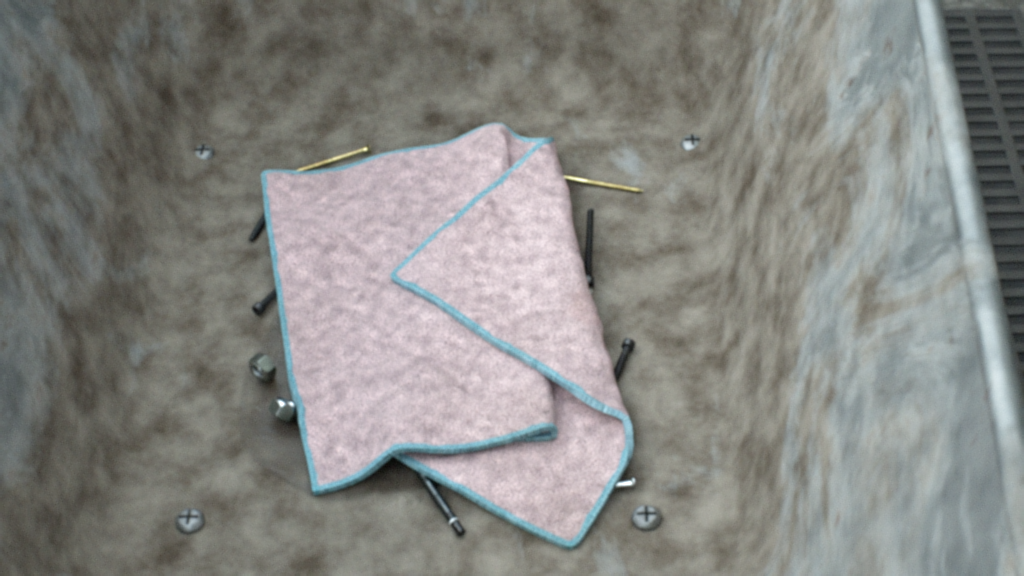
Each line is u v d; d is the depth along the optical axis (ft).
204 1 4.050
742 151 3.652
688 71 4.039
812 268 3.046
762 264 3.342
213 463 3.323
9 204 3.213
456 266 3.584
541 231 3.631
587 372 3.348
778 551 2.891
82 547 3.105
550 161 3.769
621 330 3.537
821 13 3.411
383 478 3.277
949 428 2.351
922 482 2.383
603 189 3.864
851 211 2.946
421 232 3.691
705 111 3.976
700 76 4.014
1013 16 6.168
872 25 3.111
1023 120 5.730
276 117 4.114
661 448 3.300
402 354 3.445
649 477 3.249
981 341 2.330
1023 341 4.992
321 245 3.687
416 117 4.088
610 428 3.295
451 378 3.381
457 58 4.111
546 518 3.166
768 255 3.317
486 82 4.126
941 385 2.414
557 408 3.348
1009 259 5.240
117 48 3.832
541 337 3.419
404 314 3.518
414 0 4.052
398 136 4.038
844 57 3.206
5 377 3.034
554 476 3.223
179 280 3.698
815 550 2.730
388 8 4.063
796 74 3.451
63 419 3.190
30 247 3.234
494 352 3.435
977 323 2.357
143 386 3.462
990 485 2.190
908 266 2.647
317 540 3.175
